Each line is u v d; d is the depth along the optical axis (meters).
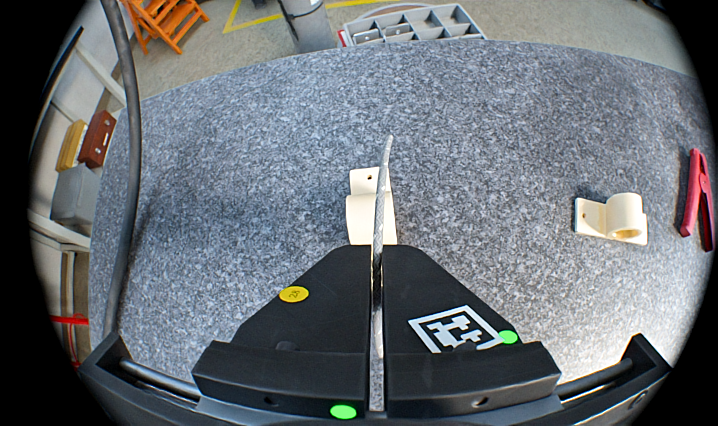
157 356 0.179
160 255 0.209
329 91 0.246
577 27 1.540
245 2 1.857
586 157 0.207
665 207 0.184
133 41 1.912
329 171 0.221
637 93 0.226
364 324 0.077
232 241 0.209
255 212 0.215
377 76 0.247
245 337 0.069
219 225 0.214
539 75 0.238
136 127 0.193
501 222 0.197
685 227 0.163
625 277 0.171
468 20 0.628
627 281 0.170
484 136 0.220
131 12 1.326
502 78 0.238
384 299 0.089
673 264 0.165
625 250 0.178
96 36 1.407
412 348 0.068
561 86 0.232
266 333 0.072
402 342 0.070
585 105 0.224
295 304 0.086
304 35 1.333
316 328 0.075
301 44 1.395
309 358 0.056
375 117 0.233
